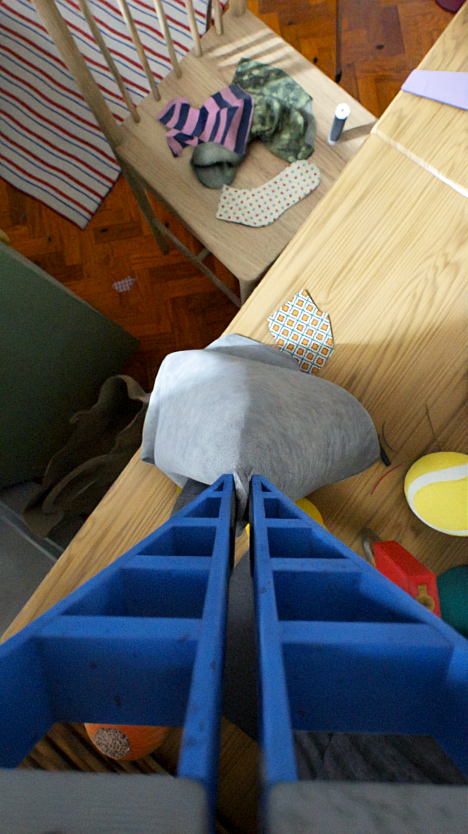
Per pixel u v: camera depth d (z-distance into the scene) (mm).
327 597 58
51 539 874
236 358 229
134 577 58
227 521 72
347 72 1025
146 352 1042
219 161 549
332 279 275
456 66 272
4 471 823
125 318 1046
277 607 59
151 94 585
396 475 271
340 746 142
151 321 1042
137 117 576
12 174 1055
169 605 59
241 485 90
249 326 277
